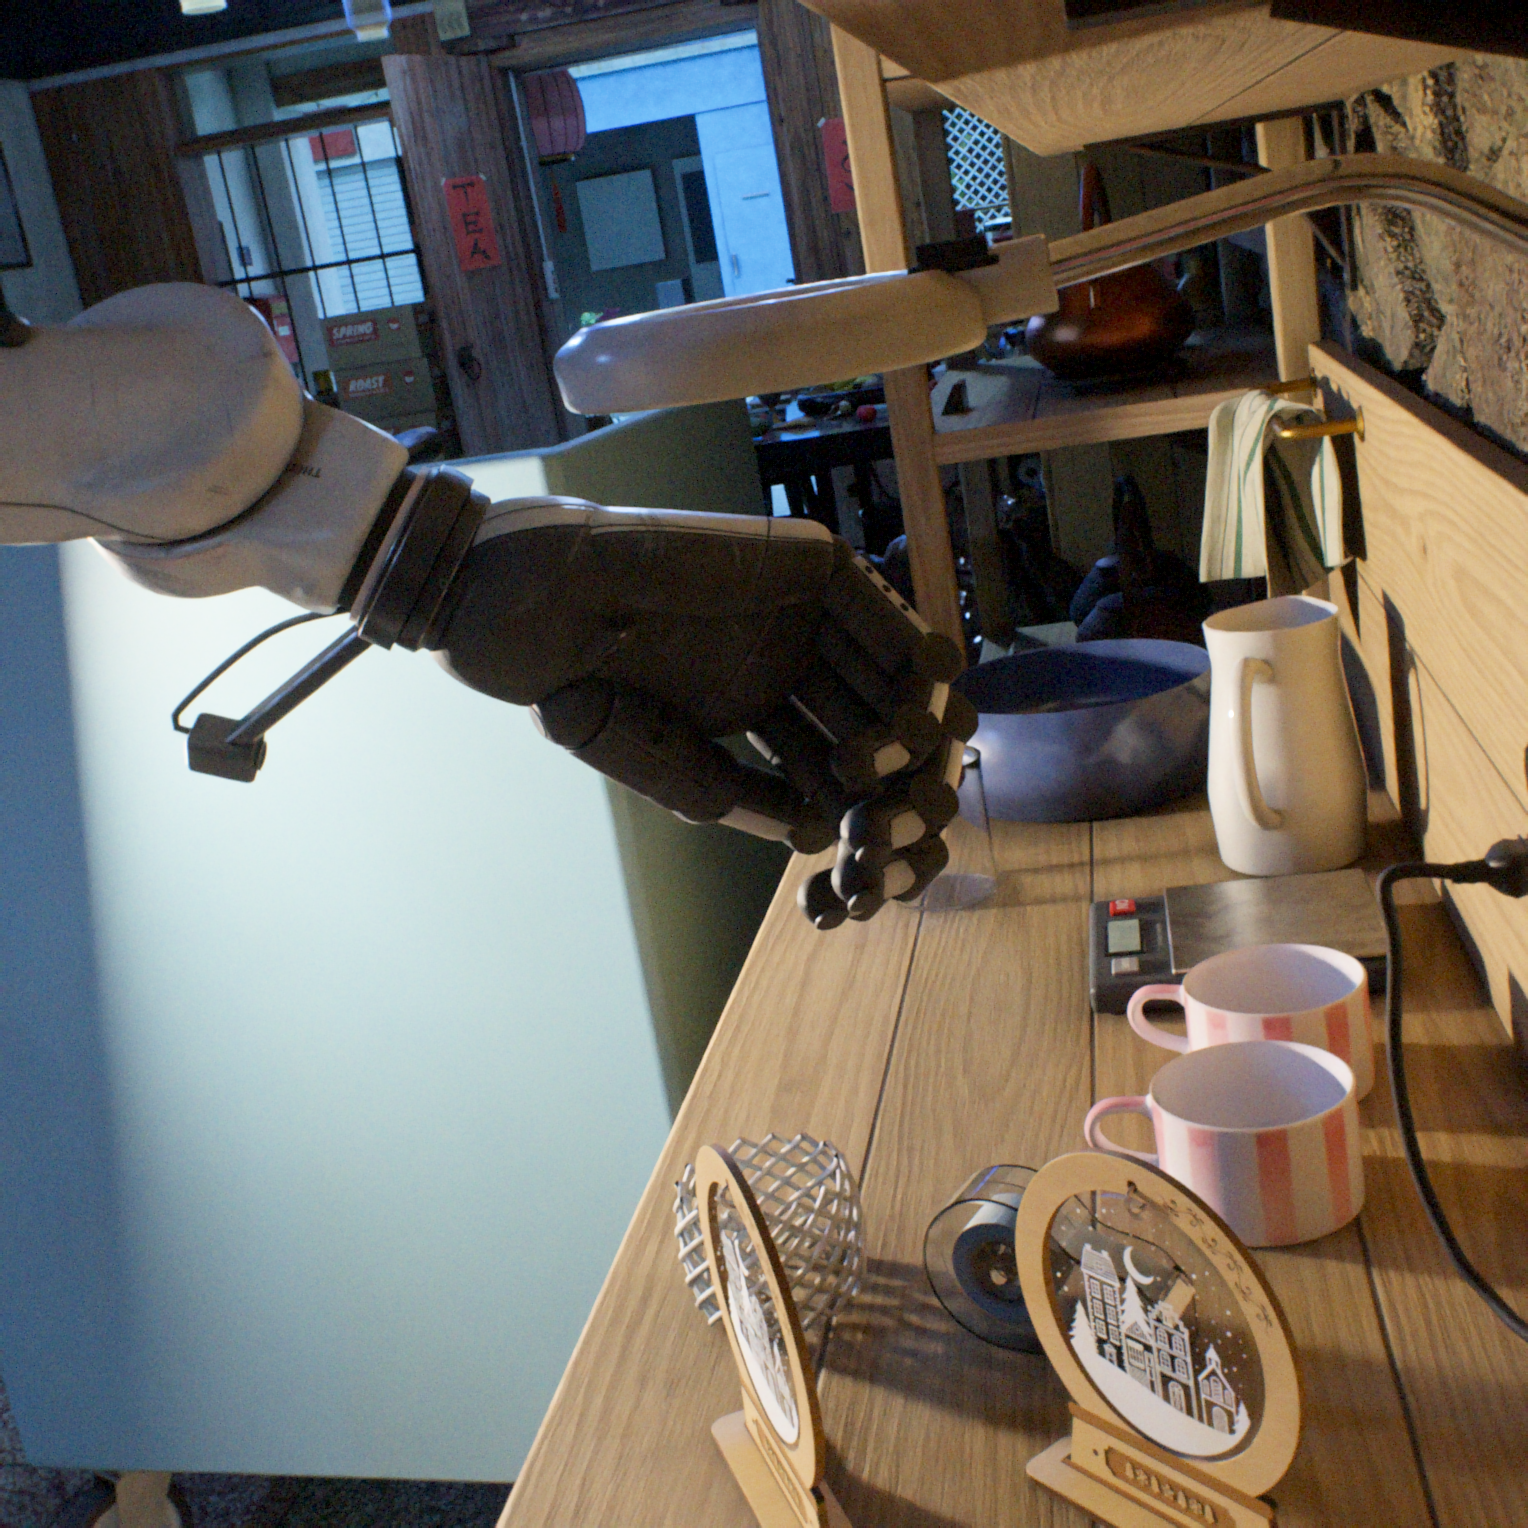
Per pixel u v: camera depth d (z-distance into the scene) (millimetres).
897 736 640
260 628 1631
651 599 641
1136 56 469
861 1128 996
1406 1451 683
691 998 1715
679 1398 788
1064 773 1384
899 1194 922
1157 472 3011
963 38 337
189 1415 1927
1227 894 1157
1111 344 1693
